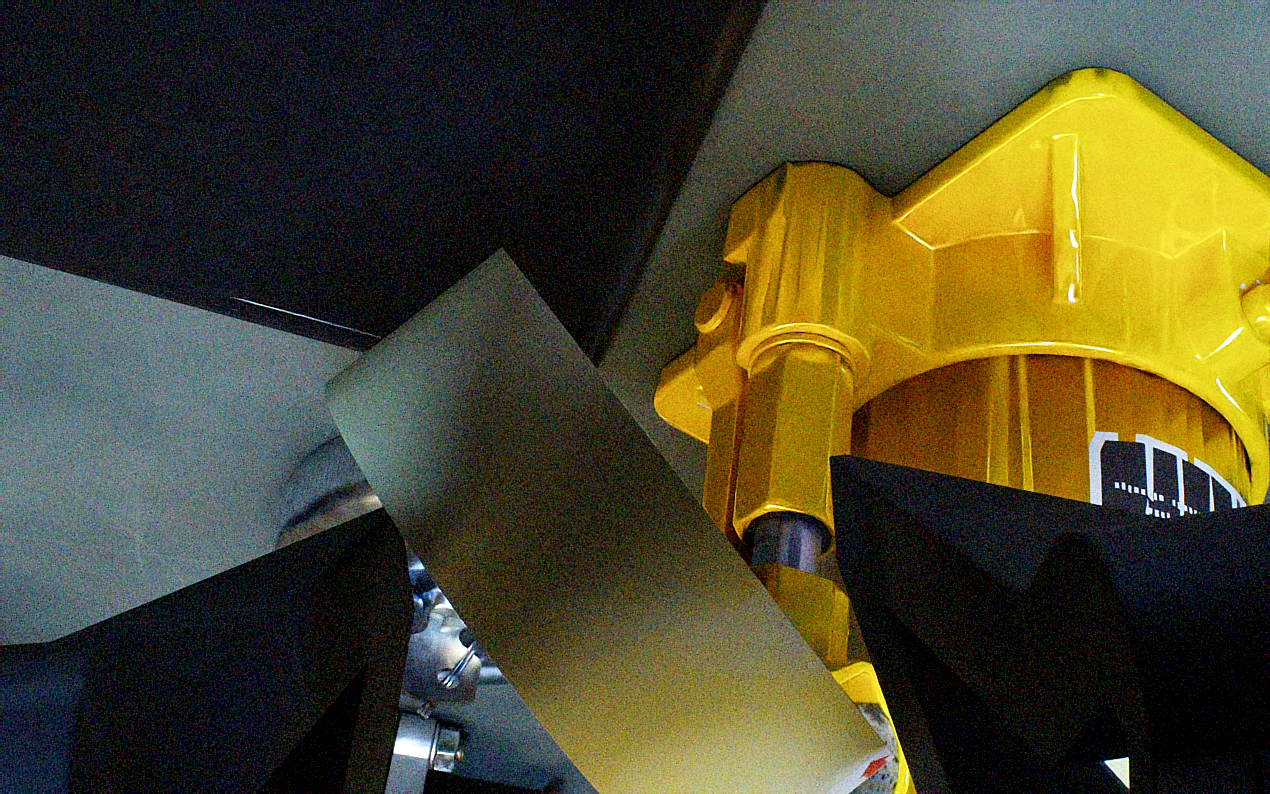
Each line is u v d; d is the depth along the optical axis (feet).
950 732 0.478
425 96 1.269
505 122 1.273
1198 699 0.317
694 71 1.221
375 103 1.280
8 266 1.516
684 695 0.475
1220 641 0.319
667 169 1.299
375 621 0.528
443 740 1.995
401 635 0.555
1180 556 0.329
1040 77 1.235
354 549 0.512
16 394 1.653
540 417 0.482
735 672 0.477
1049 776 0.466
